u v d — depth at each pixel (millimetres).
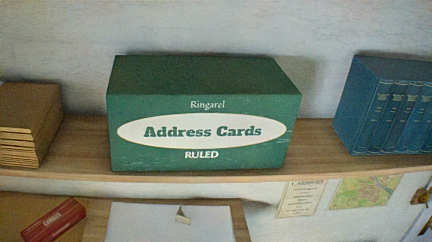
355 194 1114
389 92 687
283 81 687
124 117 629
